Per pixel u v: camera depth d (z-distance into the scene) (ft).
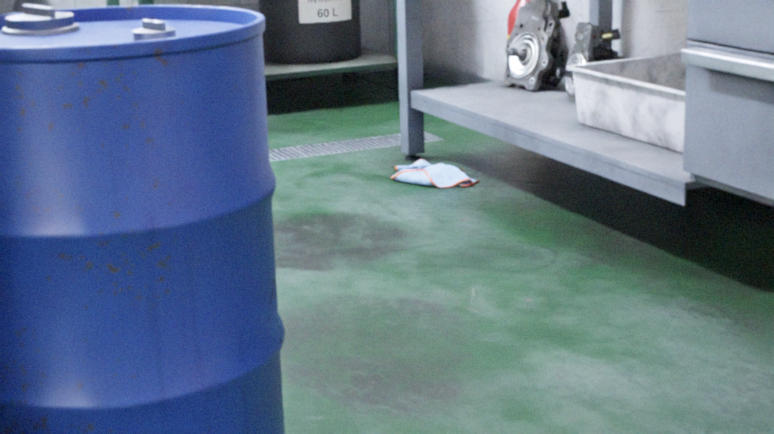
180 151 4.422
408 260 8.303
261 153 4.823
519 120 9.495
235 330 4.749
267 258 4.936
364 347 6.813
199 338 4.626
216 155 4.535
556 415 5.900
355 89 14.853
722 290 7.539
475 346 6.778
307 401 6.141
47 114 4.257
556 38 10.633
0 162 4.343
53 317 4.459
